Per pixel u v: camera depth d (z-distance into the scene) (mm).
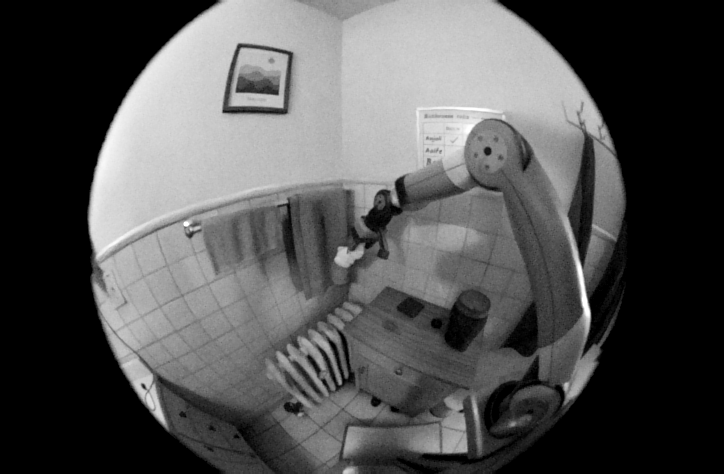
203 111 233
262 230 437
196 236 328
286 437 428
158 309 208
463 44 217
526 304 376
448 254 558
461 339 387
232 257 365
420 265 646
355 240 502
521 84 176
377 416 646
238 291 466
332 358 639
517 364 395
